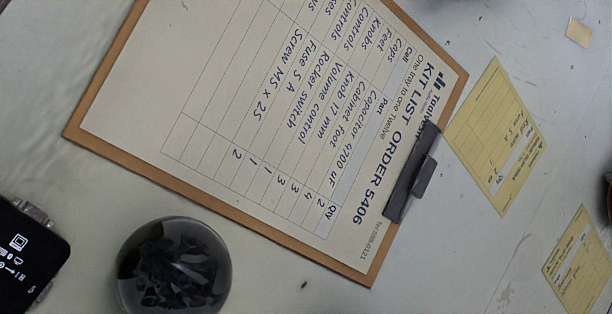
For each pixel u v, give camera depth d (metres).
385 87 0.573
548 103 0.735
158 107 0.447
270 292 0.540
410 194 0.609
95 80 0.419
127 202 0.450
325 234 0.560
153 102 0.444
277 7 0.491
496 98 0.676
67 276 0.433
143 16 0.430
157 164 0.454
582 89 0.773
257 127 0.499
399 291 0.637
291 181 0.528
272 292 0.541
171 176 0.463
